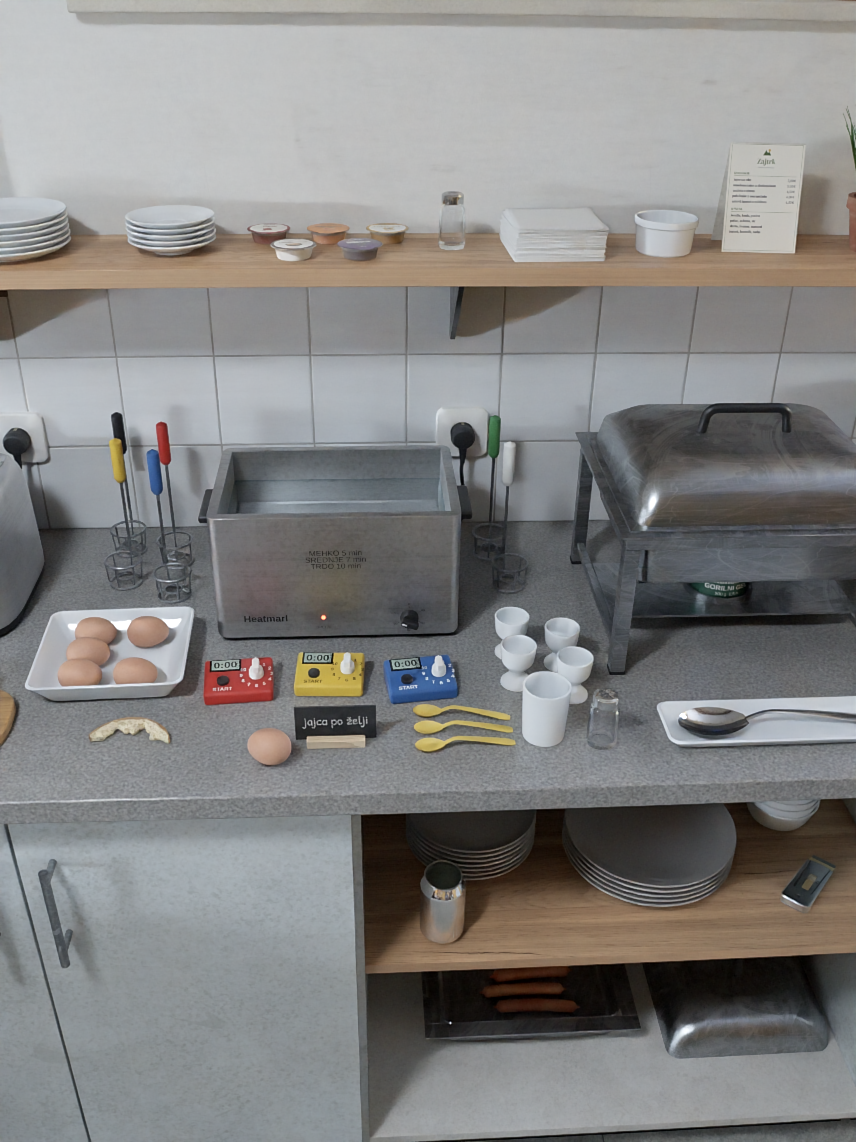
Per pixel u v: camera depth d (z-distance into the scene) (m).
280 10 1.410
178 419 1.715
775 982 1.898
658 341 1.694
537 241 1.449
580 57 1.488
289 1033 1.536
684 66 1.501
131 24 1.434
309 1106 1.628
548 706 1.296
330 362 1.681
